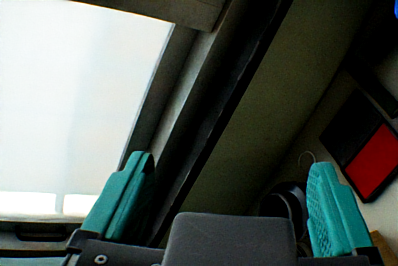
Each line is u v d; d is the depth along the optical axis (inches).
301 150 22.87
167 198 22.27
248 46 16.49
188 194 22.81
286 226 3.13
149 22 17.13
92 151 21.23
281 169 24.33
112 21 16.23
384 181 16.48
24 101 16.87
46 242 23.46
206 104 19.25
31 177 20.44
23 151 18.89
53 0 14.15
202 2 15.78
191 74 18.63
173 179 21.77
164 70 19.08
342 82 20.24
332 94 20.90
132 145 21.81
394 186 16.40
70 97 18.05
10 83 15.81
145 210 6.60
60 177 21.50
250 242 2.94
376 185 16.96
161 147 20.96
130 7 14.51
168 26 17.73
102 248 3.92
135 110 20.55
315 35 17.93
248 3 16.33
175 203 21.65
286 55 18.07
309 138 22.34
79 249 4.29
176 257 2.77
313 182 6.57
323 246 5.28
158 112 20.91
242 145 21.65
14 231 22.53
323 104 21.51
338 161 19.91
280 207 21.93
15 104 16.72
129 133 21.51
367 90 17.68
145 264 3.72
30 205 21.99
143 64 18.68
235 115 19.56
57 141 19.56
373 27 18.16
